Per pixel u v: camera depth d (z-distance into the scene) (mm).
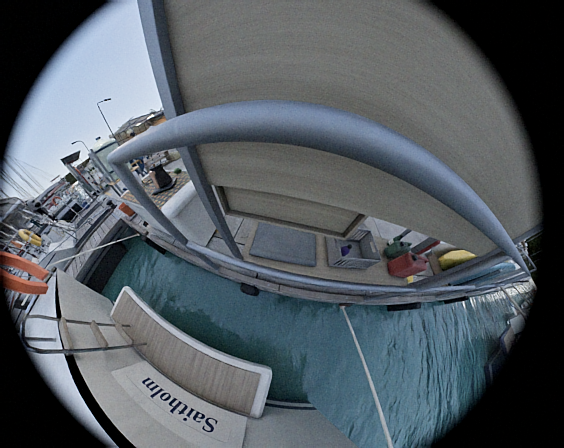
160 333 550
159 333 547
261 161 228
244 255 864
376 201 214
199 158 249
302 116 58
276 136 75
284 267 813
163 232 1137
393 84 54
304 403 408
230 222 1272
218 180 298
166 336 549
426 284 272
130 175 192
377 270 759
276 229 1009
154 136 82
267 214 428
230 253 1034
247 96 130
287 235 971
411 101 56
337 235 398
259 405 306
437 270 695
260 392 381
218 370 464
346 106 108
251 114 64
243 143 203
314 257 840
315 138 68
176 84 102
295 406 373
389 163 59
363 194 215
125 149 98
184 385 322
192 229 800
